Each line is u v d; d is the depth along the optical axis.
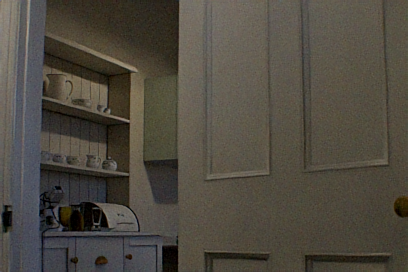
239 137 1.741
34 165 2.445
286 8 1.635
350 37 1.510
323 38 1.565
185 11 1.901
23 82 2.396
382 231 1.416
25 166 2.380
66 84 3.529
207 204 1.797
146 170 4.381
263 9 1.704
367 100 1.472
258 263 1.674
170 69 4.735
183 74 1.892
